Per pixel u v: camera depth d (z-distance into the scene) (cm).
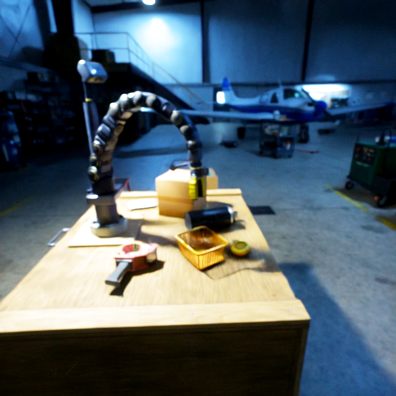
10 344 67.5
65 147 837.3
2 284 198.7
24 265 221.5
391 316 162.6
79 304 76.7
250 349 70.8
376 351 140.4
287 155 647.9
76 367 71.1
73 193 399.6
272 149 616.1
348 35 1544.6
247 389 76.2
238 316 69.0
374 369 131.3
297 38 1540.9
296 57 1575.9
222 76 1600.2
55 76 893.9
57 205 352.9
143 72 1153.7
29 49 888.6
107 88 1450.4
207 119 1564.0
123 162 603.9
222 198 159.1
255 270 90.7
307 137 808.4
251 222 126.9
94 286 84.2
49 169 552.9
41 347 68.2
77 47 946.8
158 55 1551.9
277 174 481.6
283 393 77.2
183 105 1532.8
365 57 1586.8
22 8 864.8
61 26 1044.7
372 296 179.1
